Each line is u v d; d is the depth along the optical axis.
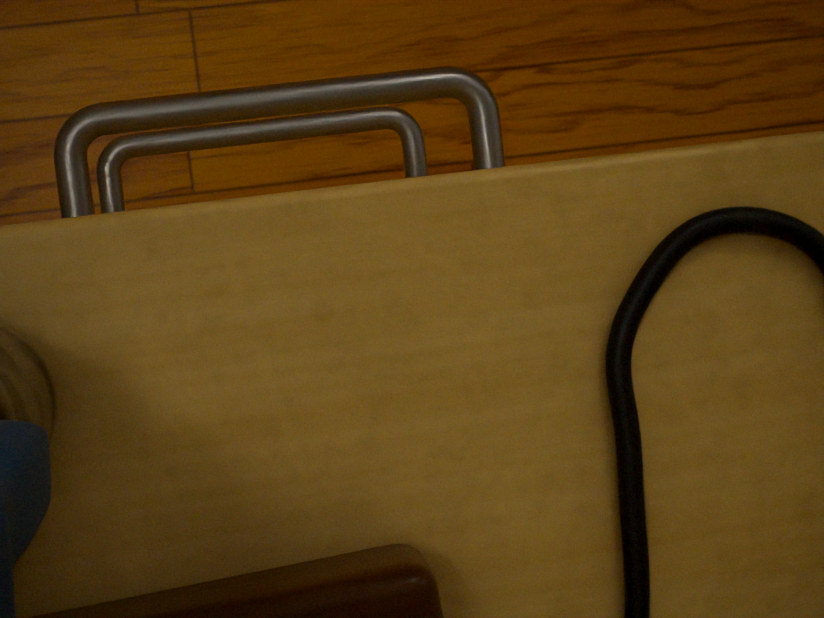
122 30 1.129
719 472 0.322
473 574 0.315
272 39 1.147
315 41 1.152
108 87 1.130
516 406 0.314
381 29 1.160
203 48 1.139
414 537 0.313
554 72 1.184
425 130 1.171
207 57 1.140
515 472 0.315
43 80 1.122
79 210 0.412
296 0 1.148
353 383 0.308
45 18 1.119
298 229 0.304
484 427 0.313
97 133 0.414
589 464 0.318
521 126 1.183
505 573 0.316
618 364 0.311
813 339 0.324
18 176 1.124
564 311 0.314
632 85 1.195
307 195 0.304
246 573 0.307
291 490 0.308
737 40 1.206
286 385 0.306
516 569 0.317
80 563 0.302
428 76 0.425
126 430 0.301
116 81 1.131
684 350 0.319
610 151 1.196
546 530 0.317
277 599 0.281
